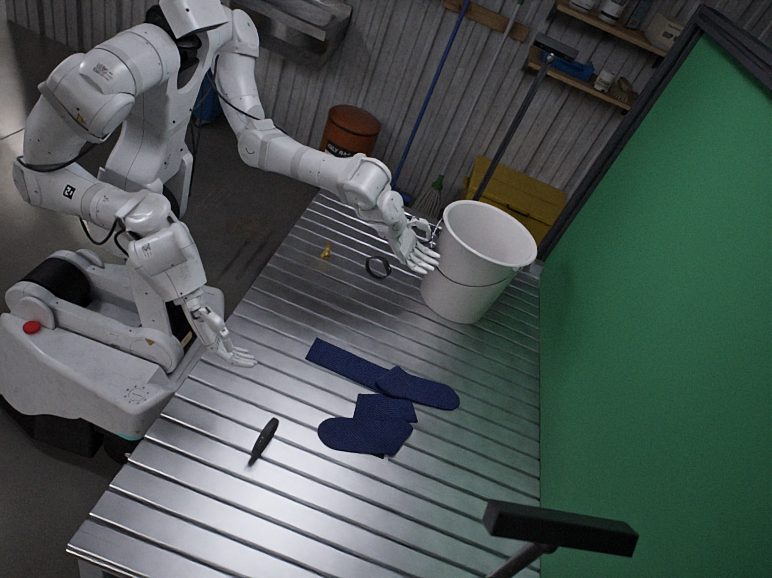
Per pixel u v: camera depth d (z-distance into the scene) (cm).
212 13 99.4
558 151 308.2
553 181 319.7
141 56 90.0
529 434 131.0
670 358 93.1
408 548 100.4
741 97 105.6
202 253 245.1
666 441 85.2
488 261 134.7
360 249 162.6
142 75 90.3
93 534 85.1
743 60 102.6
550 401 134.1
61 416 150.1
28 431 157.3
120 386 143.7
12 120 268.9
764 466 65.6
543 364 148.6
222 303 177.3
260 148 123.9
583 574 91.9
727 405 75.7
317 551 94.6
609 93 256.7
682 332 92.8
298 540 94.9
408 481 110.6
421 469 113.7
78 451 157.2
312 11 281.6
